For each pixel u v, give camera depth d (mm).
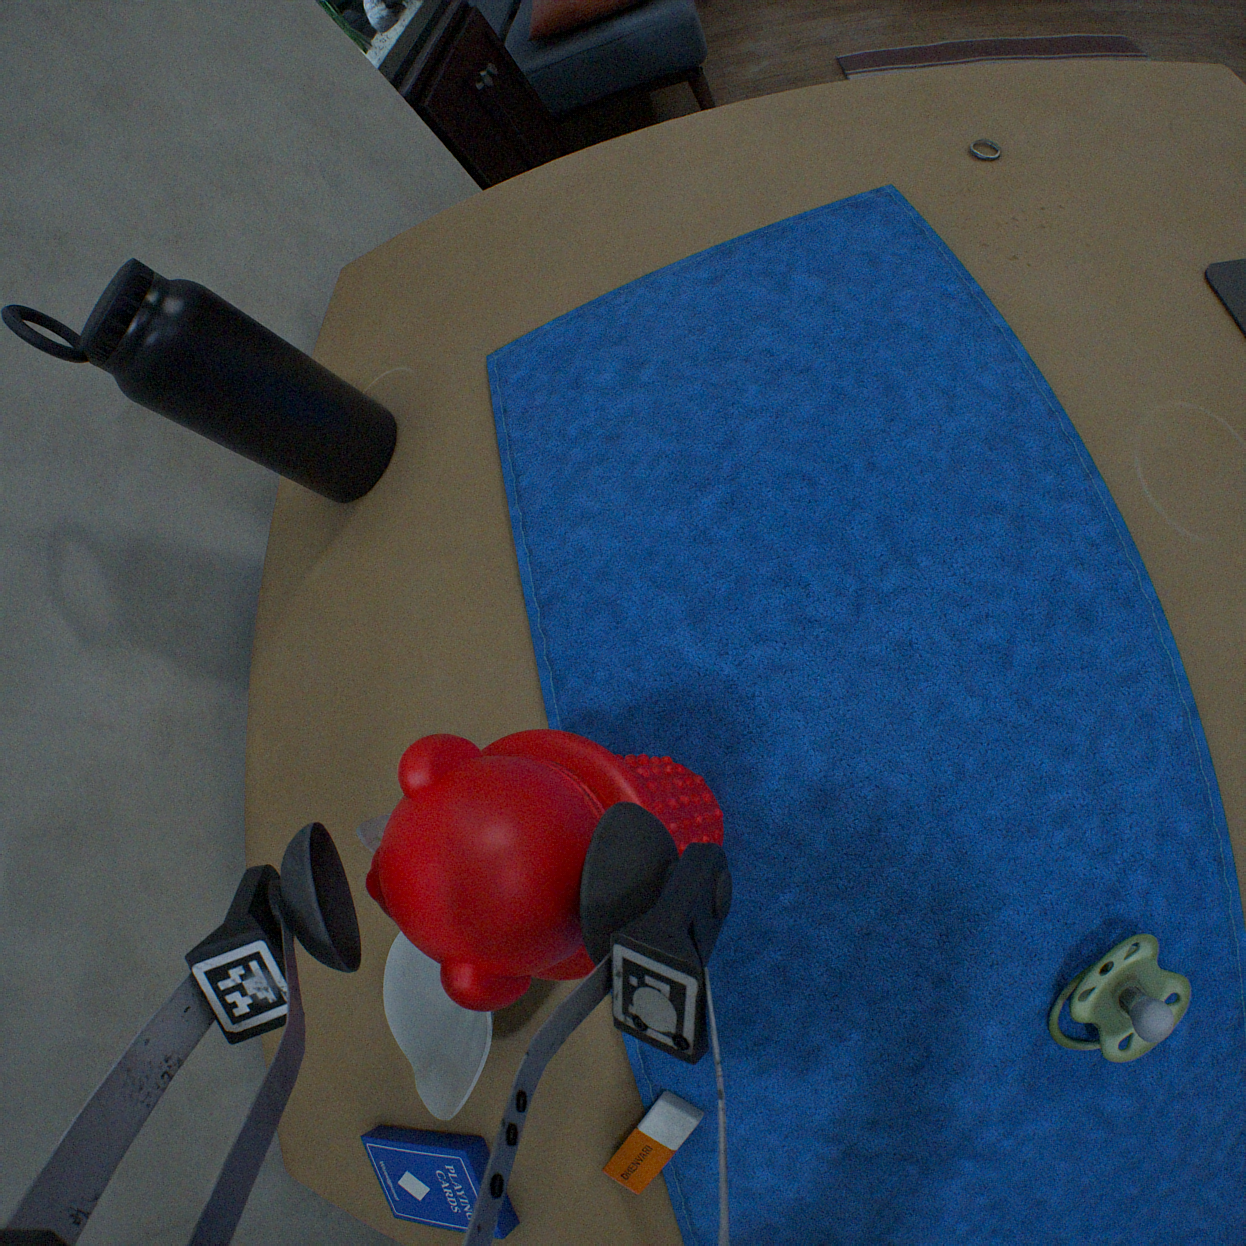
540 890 123
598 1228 216
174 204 330
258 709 388
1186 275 199
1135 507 202
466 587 329
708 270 310
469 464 349
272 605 404
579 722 280
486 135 850
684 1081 222
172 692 356
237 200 391
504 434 338
